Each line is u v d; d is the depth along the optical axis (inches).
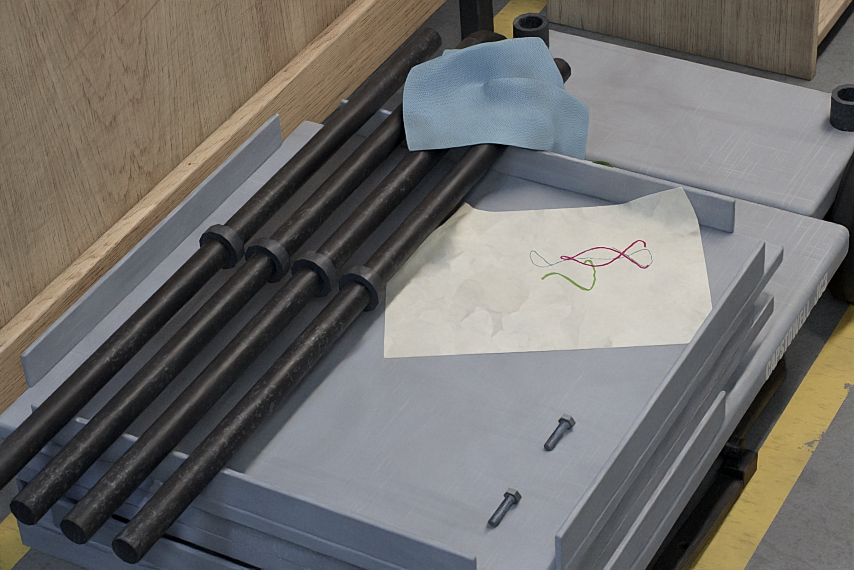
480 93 82.44
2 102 75.09
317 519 66.93
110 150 81.72
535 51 83.13
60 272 80.87
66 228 80.48
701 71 95.62
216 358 71.00
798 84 106.43
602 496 67.13
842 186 87.75
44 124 77.58
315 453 70.62
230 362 70.82
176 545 71.85
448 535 67.17
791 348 90.36
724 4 106.49
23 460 68.20
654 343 73.95
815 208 87.25
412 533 65.25
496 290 76.88
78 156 79.97
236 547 70.75
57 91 77.77
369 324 75.84
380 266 74.46
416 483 69.16
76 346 75.92
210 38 85.93
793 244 85.10
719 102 93.54
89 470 72.46
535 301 76.23
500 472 69.31
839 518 82.18
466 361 73.87
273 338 72.54
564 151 82.20
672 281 76.64
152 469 67.71
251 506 68.29
